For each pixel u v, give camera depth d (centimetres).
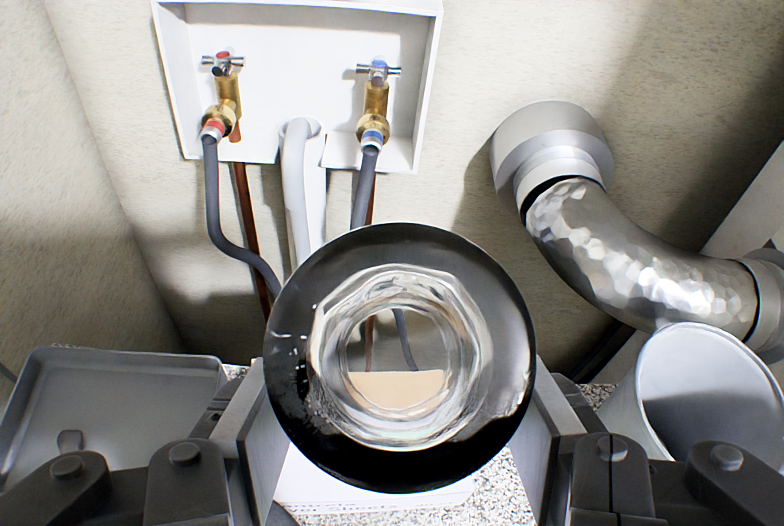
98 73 52.0
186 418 40.5
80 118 55.3
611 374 82.9
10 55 41.3
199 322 95.3
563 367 109.6
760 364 33.8
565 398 9.1
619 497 6.1
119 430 38.6
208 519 5.2
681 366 38.9
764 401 33.1
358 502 34.5
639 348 74.6
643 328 47.3
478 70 53.6
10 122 42.6
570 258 48.3
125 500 6.5
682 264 44.6
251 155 55.0
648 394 42.7
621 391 35.1
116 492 6.7
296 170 51.1
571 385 10.4
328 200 69.4
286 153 50.4
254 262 59.1
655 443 28.9
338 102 56.5
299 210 57.7
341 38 50.1
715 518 6.3
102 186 63.1
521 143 53.8
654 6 46.4
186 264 80.7
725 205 69.1
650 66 52.0
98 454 6.8
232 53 49.5
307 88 54.9
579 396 9.9
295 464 35.1
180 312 92.6
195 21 47.7
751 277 44.3
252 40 49.9
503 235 75.0
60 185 52.7
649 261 44.8
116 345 70.2
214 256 79.1
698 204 69.2
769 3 44.8
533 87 55.1
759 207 49.9
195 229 73.9
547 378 10.0
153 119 57.8
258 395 9.3
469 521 38.2
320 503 34.0
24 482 6.0
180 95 49.2
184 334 99.2
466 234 74.9
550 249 50.3
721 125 57.8
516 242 76.3
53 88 48.8
